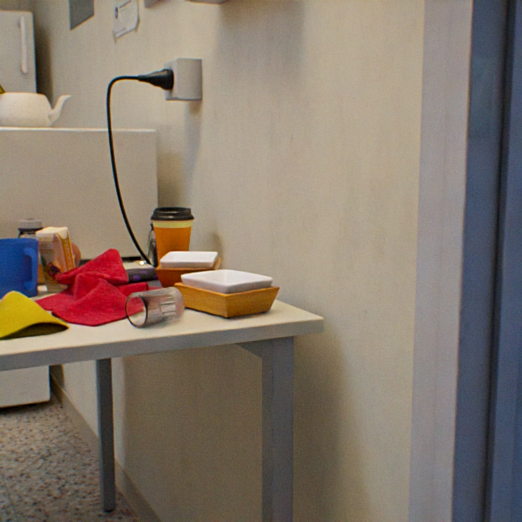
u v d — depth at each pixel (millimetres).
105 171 1507
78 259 1424
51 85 2716
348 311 1025
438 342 840
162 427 1807
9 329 926
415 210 880
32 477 2278
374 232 957
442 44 808
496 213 808
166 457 1795
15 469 2336
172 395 1723
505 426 840
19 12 2618
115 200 1524
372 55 936
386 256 938
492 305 823
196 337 964
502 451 844
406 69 877
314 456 1139
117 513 2052
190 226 1390
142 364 1922
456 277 805
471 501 850
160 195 1705
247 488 1374
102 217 1517
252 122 1253
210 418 1518
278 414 1069
